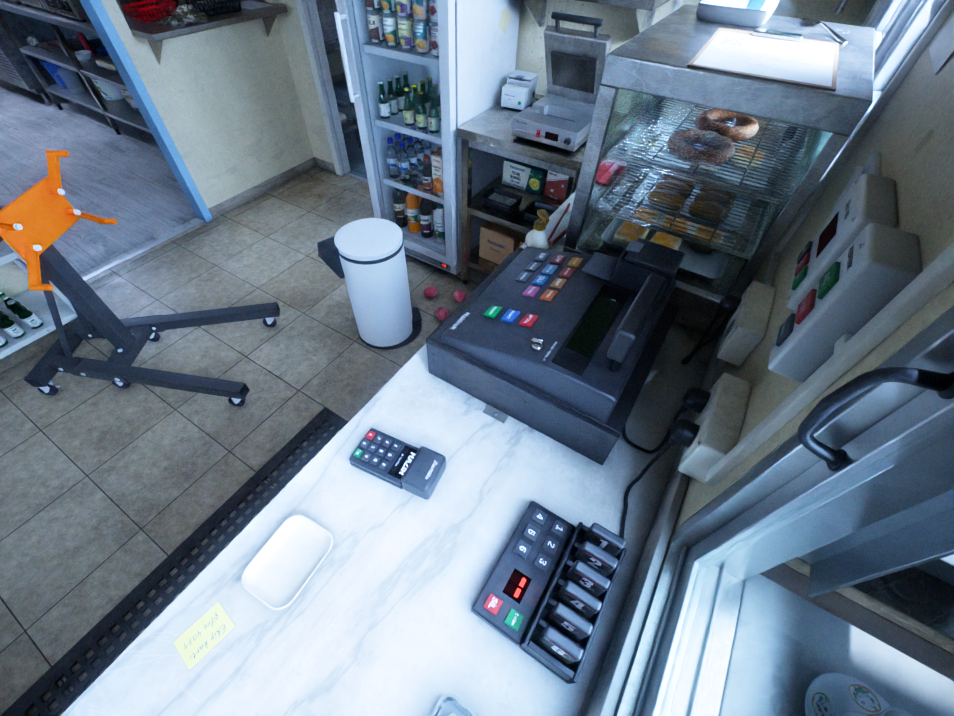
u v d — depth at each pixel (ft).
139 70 7.520
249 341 7.297
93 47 12.263
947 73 1.597
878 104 2.218
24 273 7.387
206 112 8.718
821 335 1.311
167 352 7.103
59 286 5.536
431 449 2.651
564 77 5.739
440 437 2.708
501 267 3.322
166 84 7.942
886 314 1.081
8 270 7.195
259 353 7.121
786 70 2.260
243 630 2.008
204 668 1.911
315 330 7.496
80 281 5.666
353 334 7.447
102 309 6.012
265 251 9.005
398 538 2.296
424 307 7.935
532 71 6.949
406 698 1.854
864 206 1.423
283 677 1.895
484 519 2.371
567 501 2.446
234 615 2.048
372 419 2.789
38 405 6.371
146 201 10.254
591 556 1.922
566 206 4.609
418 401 2.889
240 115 9.315
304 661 1.934
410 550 2.256
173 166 8.773
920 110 1.679
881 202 1.438
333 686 1.877
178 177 8.981
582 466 2.592
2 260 6.100
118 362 6.346
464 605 2.092
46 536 5.140
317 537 2.278
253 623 2.028
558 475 2.551
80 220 9.666
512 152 5.916
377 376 6.840
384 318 6.683
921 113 1.653
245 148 9.723
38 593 4.739
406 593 2.122
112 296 7.995
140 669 1.905
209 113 8.774
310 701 1.842
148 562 4.967
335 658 1.943
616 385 2.265
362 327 6.968
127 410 6.339
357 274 6.002
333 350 7.193
